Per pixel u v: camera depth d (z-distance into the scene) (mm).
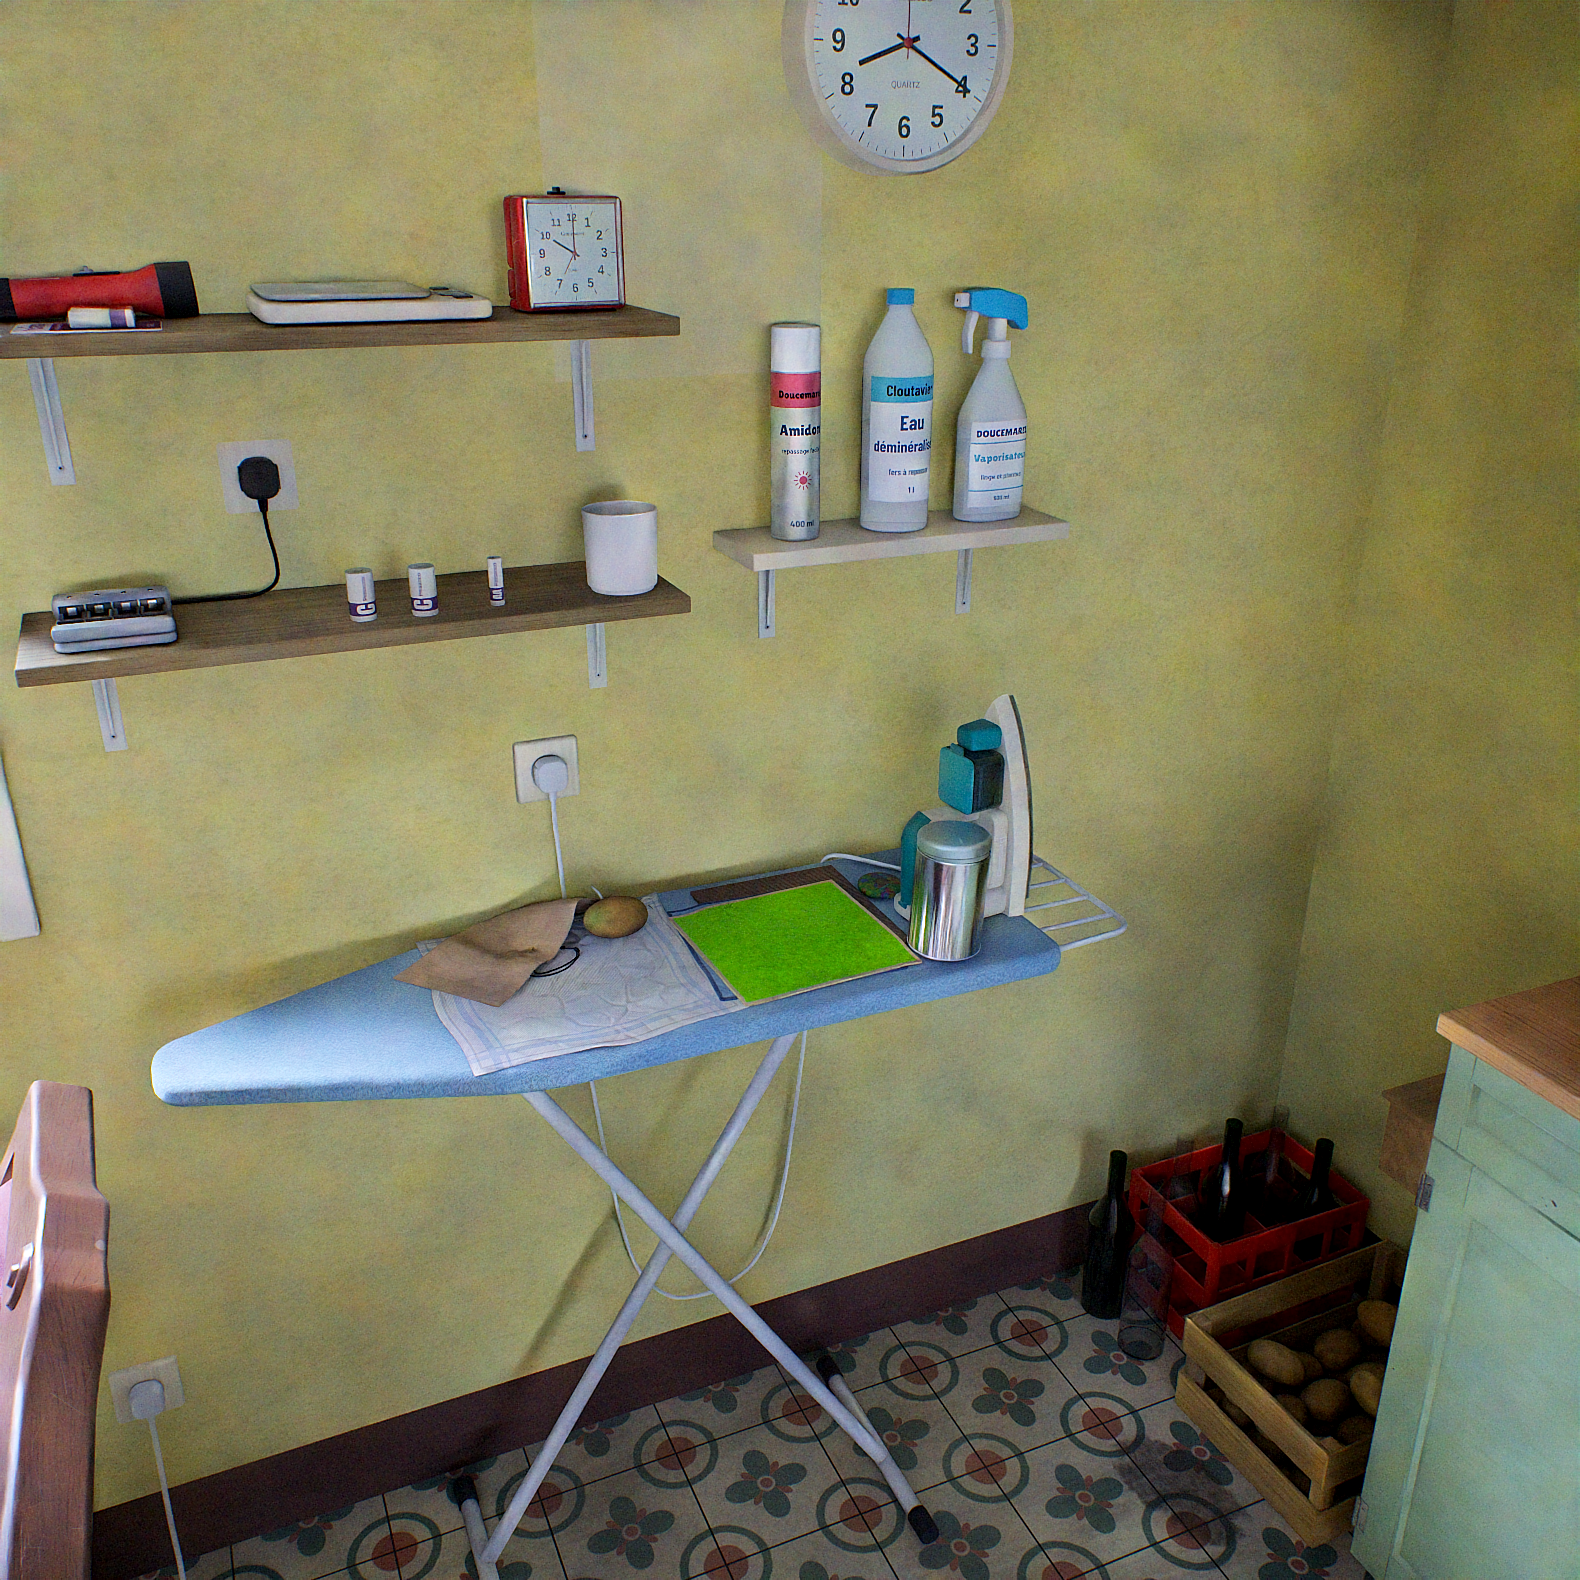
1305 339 1988
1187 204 1841
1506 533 1940
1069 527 1789
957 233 1731
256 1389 1920
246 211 1428
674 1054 1528
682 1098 2029
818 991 1614
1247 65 1805
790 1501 2053
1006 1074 2264
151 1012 1679
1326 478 2090
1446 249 1959
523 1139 1947
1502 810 2014
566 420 1625
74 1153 1127
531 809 1778
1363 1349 2221
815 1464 2112
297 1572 1954
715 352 1665
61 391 1421
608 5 1492
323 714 1634
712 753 1851
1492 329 1913
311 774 1653
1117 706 2088
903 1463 2114
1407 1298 1706
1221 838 2266
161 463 1478
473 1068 1473
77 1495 844
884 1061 2154
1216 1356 2099
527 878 1810
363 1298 1936
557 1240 2030
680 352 1649
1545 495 1878
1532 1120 1501
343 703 1639
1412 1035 2233
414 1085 1464
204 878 1648
